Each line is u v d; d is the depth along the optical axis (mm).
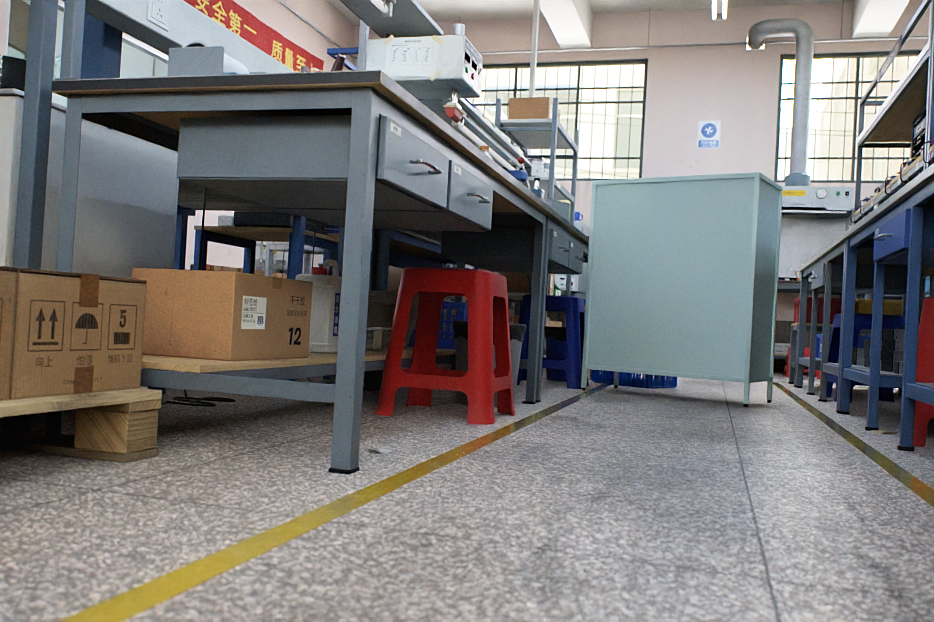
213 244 6699
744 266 3705
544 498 1467
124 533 1091
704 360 3786
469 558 1067
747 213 3709
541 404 3240
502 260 3509
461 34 3126
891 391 4565
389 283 4128
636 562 1092
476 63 3161
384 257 3459
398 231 4137
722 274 3758
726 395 4332
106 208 2139
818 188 7156
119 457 1574
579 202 8307
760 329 3821
